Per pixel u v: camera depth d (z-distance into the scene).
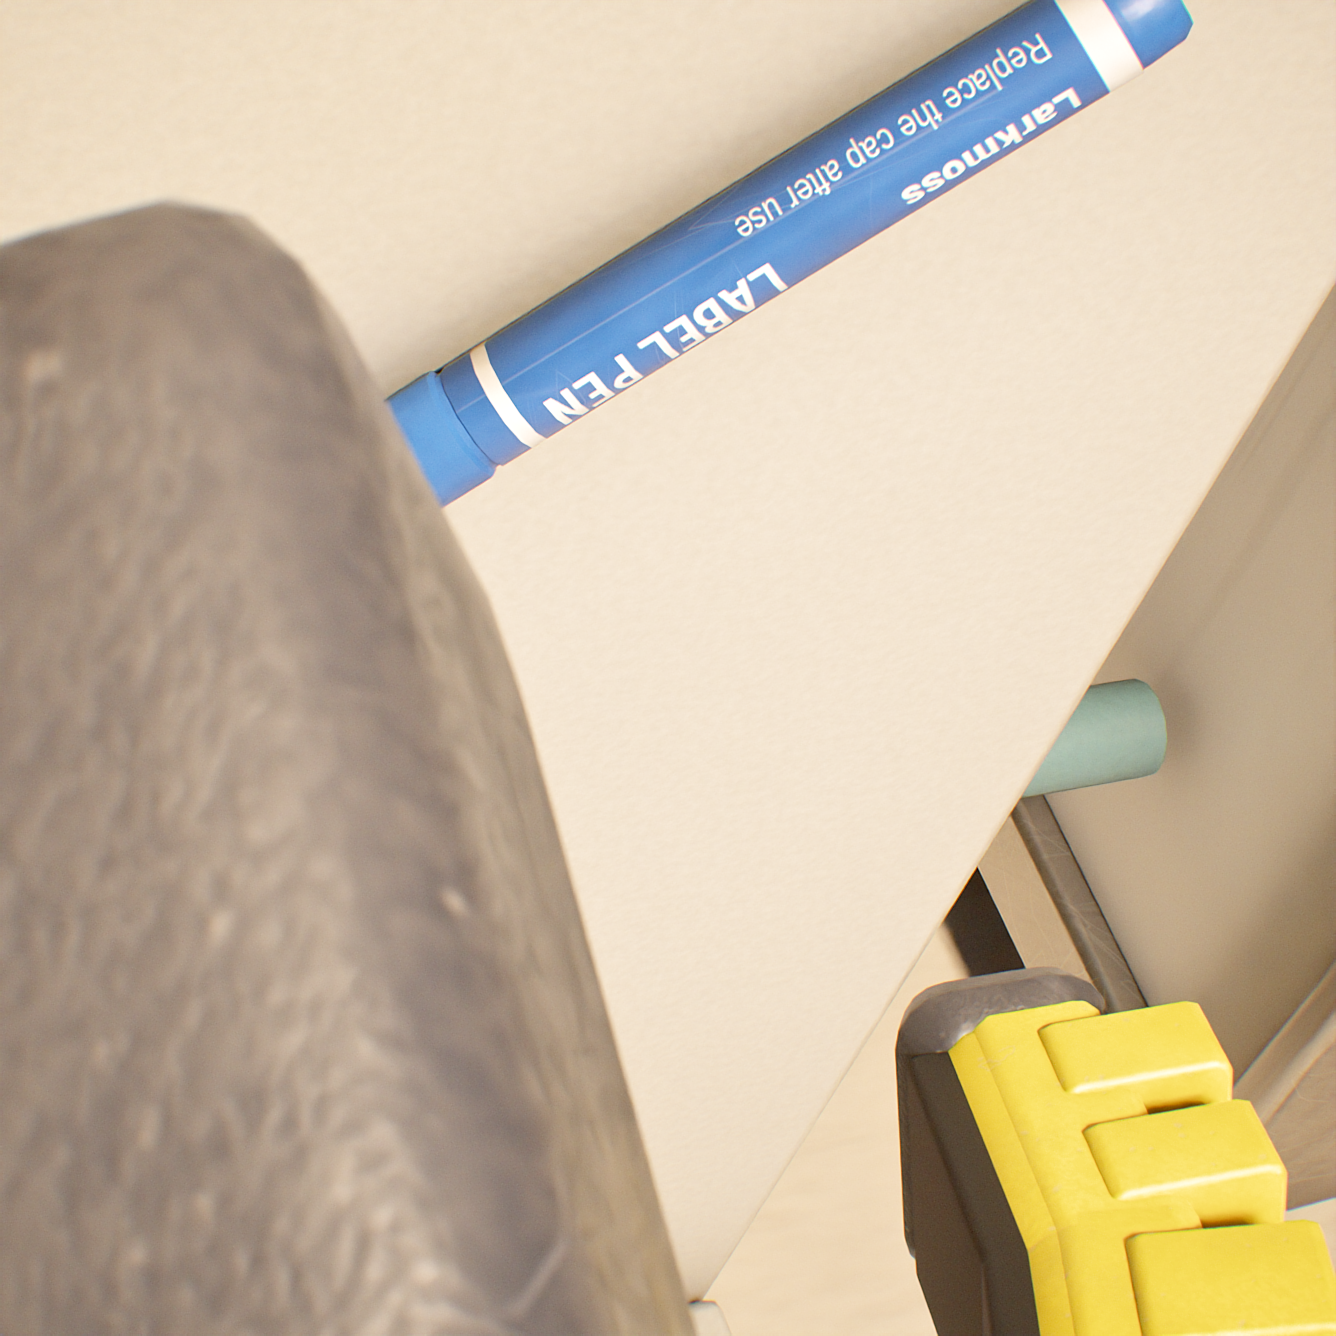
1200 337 0.370
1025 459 0.379
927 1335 0.621
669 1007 0.474
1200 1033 0.184
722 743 0.411
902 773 0.437
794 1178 0.636
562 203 0.306
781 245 0.305
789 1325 0.614
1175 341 0.369
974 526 0.388
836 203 0.304
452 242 0.305
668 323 0.309
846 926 0.473
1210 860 0.589
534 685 0.381
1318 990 0.545
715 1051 0.495
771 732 0.413
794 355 0.343
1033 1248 0.170
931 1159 0.183
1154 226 0.347
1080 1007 0.188
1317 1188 0.617
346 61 0.278
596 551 0.361
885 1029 0.666
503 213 0.304
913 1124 0.189
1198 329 0.368
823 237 0.305
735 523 0.367
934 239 0.334
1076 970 0.625
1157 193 0.342
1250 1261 0.164
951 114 0.300
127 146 0.277
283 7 0.269
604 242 0.314
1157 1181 0.171
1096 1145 0.175
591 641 0.377
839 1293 0.622
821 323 0.339
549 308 0.313
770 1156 0.542
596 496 0.352
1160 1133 0.175
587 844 0.421
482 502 0.344
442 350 0.319
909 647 0.407
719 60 0.297
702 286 0.307
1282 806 0.565
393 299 0.309
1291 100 0.336
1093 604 0.416
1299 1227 0.167
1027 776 0.454
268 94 0.278
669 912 0.447
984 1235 0.172
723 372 0.340
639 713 0.396
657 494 0.356
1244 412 0.388
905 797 0.444
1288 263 0.363
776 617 0.389
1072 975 0.191
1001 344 0.356
